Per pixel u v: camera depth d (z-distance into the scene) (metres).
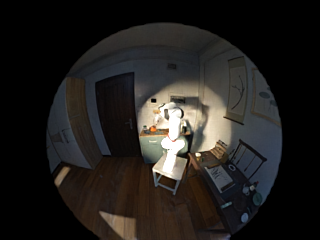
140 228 0.488
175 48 0.726
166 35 0.370
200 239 0.276
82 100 0.847
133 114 1.376
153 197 0.984
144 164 1.685
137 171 1.476
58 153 0.789
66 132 0.651
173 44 0.611
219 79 0.681
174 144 0.741
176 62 0.940
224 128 0.835
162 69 1.009
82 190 0.686
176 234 0.425
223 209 0.267
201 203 0.828
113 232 0.299
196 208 0.766
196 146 1.693
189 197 0.964
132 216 0.639
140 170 1.510
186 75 1.104
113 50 0.495
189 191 1.070
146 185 1.189
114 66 0.784
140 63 0.879
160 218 0.665
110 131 1.481
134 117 1.409
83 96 0.840
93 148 1.375
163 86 1.196
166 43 0.592
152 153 1.507
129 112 1.353
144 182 1.245
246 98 0.394
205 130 1.310
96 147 1.503
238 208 0.201
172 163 0.839
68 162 1.012
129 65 0.857
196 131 1.660
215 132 1.036
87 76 0.666
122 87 1.075
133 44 0.516
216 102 0.902
